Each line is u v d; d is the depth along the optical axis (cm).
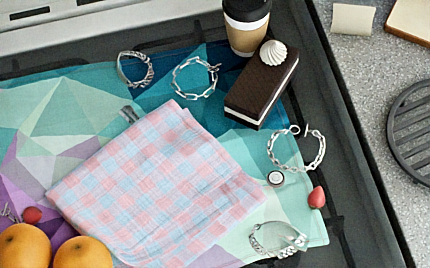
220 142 127.3
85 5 140.1
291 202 123.2
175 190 123.8
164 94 132.5
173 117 129.1
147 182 124.2
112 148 126.3
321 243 120.3
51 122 130.6
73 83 134.0
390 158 126.7
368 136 128.5
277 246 120.2
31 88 133.6
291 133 128.8
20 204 123.9
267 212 122.7
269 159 126.9
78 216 120.3
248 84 128.3
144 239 120.0
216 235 119.8
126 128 129.9
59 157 127.6
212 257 119.6
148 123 128.0
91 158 125.6
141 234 120.4
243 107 126.3
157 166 124.9
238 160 126.6
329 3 140.8
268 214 122.6
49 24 139.1
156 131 127.8
